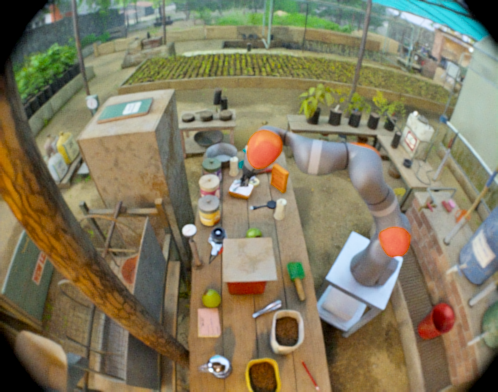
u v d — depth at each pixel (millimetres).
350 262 1420
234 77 4428
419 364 1308
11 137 169
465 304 1271
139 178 1305
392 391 1317
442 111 4938
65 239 291
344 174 2983
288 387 826
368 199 924
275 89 4597
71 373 518
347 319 1621
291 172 2947
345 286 1325
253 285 1037
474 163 2677
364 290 1304
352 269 1388
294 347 789
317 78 4703
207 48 6939
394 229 1013
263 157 967
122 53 7389
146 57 5760
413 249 2069
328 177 2925
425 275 1847
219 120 2817
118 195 1381
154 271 1058
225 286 1146
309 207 2594
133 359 668
